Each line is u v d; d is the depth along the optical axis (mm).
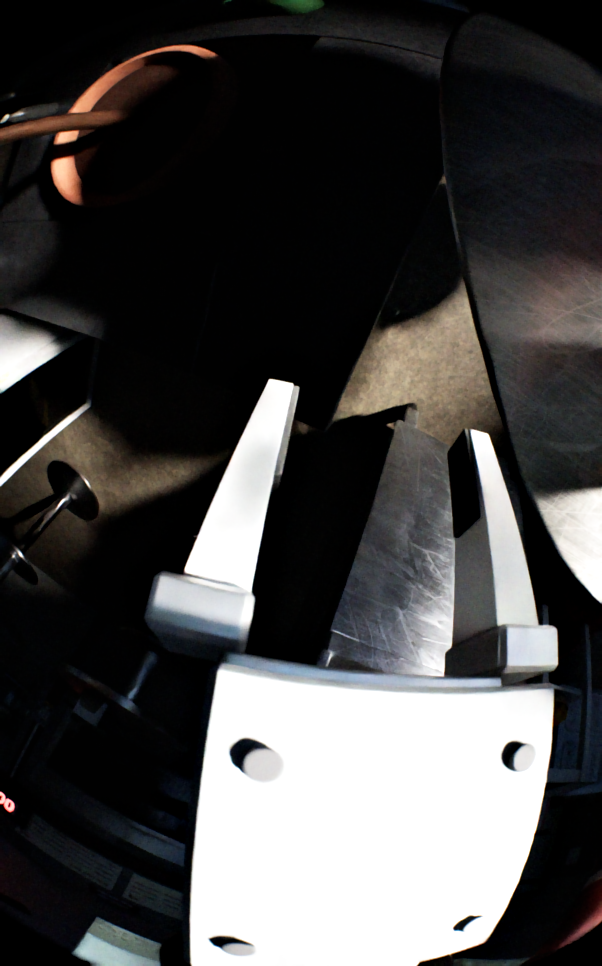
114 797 3599
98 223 694
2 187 944
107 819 2017
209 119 412
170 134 476
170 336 864
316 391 854
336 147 497
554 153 97
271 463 98
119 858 1734
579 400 183
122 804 3567
